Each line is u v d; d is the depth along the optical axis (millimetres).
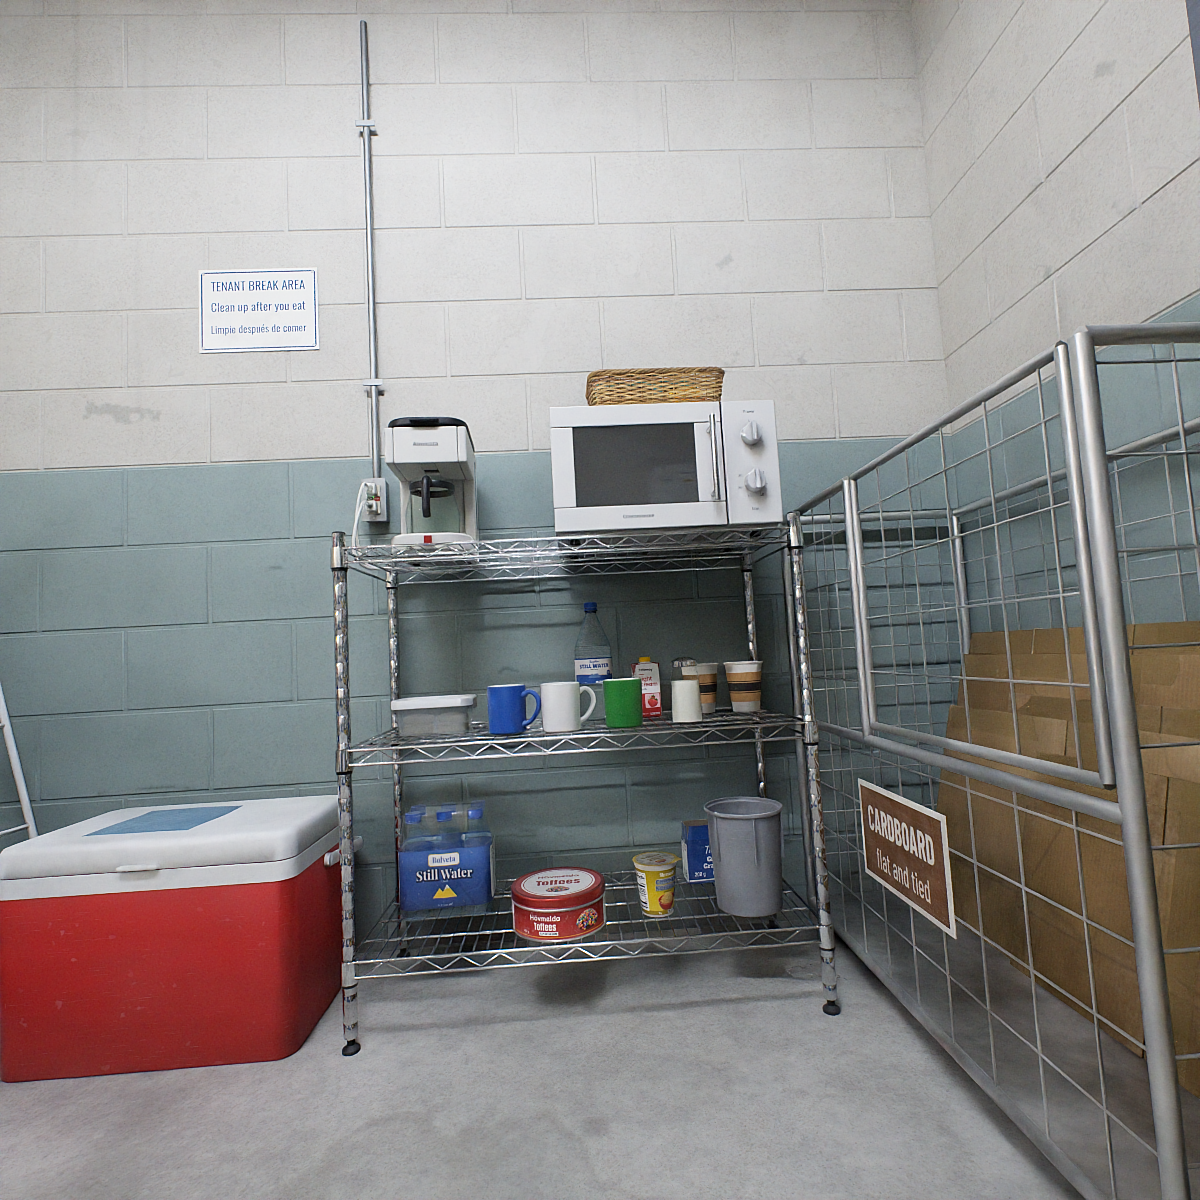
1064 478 1310
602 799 1634
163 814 1391
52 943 1157
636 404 1318
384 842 1601
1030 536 1467
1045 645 1316
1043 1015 1055
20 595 1607
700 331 1739
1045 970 1133
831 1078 1039
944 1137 905
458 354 1704
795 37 1817
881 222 1786
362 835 1600
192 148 1714
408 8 1772
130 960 1161
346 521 1657
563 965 1463
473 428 1691
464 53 1769
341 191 1723
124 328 1672
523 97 1767
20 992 1150
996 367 1553
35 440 1637
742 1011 1241
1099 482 670
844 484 1272
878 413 1744
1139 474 1182
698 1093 1021
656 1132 943
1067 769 733
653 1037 1174
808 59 1814
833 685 1682
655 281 1744
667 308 1739
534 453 1696
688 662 1321
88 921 1162
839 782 1663
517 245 1734
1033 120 1394
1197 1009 871
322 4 1761
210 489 1648
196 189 1706
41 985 1152
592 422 1310
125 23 1734
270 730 1609
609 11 1798
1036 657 1321
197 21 1741
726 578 1691
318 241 1710
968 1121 932
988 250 1560
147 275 1683
